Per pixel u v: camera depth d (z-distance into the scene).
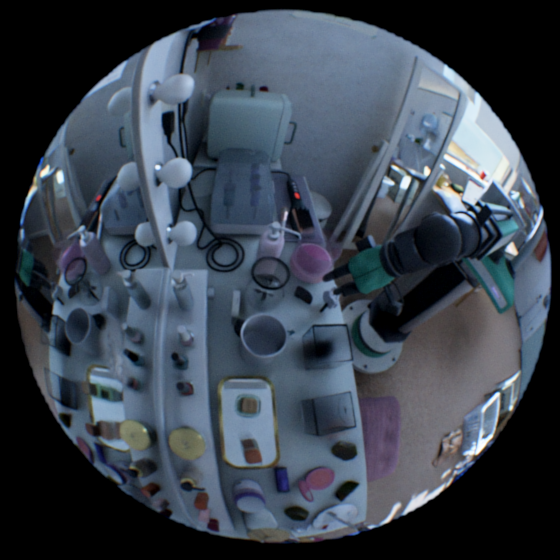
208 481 0.276
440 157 0.970
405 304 1.169
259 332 0.501
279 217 0.701
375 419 0.716
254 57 0.683
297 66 0.750
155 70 0.156
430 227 0.266
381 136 1.123
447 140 0.872
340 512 0.279
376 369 1.248
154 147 0.268
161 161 0.317
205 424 0.341
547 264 1.145
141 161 0.243
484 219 0.284
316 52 0.669
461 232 0.274
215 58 0.648
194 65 0.456
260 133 0.714
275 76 0.797
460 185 1.421
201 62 0.517
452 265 0.847
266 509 0.282
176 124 0.442
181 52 0.287
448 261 0.266
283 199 0.747
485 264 0.530
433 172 1.057
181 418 0.336
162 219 0.376
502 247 0.503
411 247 0.306
